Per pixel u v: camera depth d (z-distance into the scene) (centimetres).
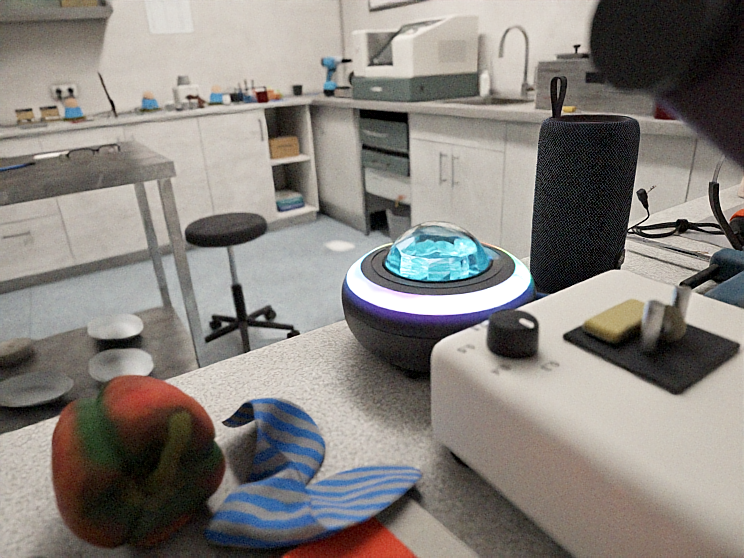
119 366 169.8
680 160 156.9
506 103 268.7
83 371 169.7
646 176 167.9
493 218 236.0
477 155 234.1
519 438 21.5
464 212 252.4
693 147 152.5
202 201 332.0
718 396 20.3
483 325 27.2
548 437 20.1
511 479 22.8
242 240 190.0
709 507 15.5
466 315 31.3
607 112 175.2
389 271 35.5
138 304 265.4
